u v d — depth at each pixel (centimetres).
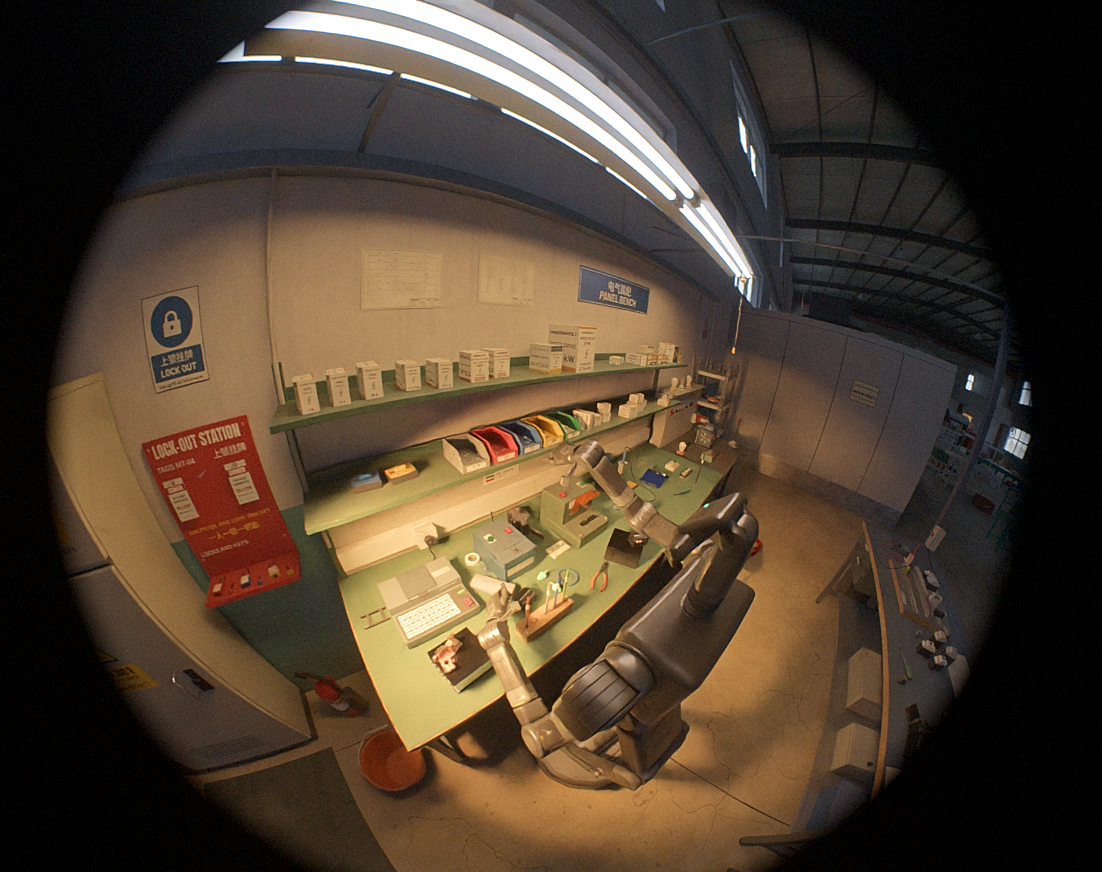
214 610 56.3
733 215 235.4
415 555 112.9
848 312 248.6
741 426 387.1
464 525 131.4
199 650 37.5
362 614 81.3
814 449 303.1
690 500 162.1
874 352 210.5
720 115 164.3
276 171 38.9
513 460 106.0
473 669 64.1
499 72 26.6
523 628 80.7
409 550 113.7
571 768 71.2
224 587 55.6
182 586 43.6
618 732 51.7
